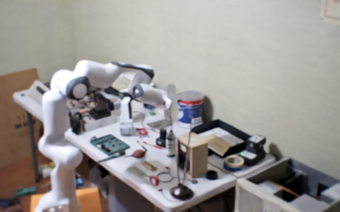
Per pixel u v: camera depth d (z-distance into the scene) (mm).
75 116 2954
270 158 2693
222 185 2455
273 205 2183
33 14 3956
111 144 2836
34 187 3722
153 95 2404
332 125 2401
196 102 2967
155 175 2530
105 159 2657
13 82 4007
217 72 2949
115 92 3448
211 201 2896
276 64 2577
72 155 2228
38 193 3701
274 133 2714
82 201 2526
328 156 2467
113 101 3358
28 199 3629
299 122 2556
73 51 4294
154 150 2776
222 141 2849
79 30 4157
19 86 4045
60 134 2238
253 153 2644
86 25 4041
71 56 4296
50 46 4139
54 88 2221
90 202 2518
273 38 2548
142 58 3530
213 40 2904
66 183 2337
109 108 3128
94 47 4031
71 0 4130
